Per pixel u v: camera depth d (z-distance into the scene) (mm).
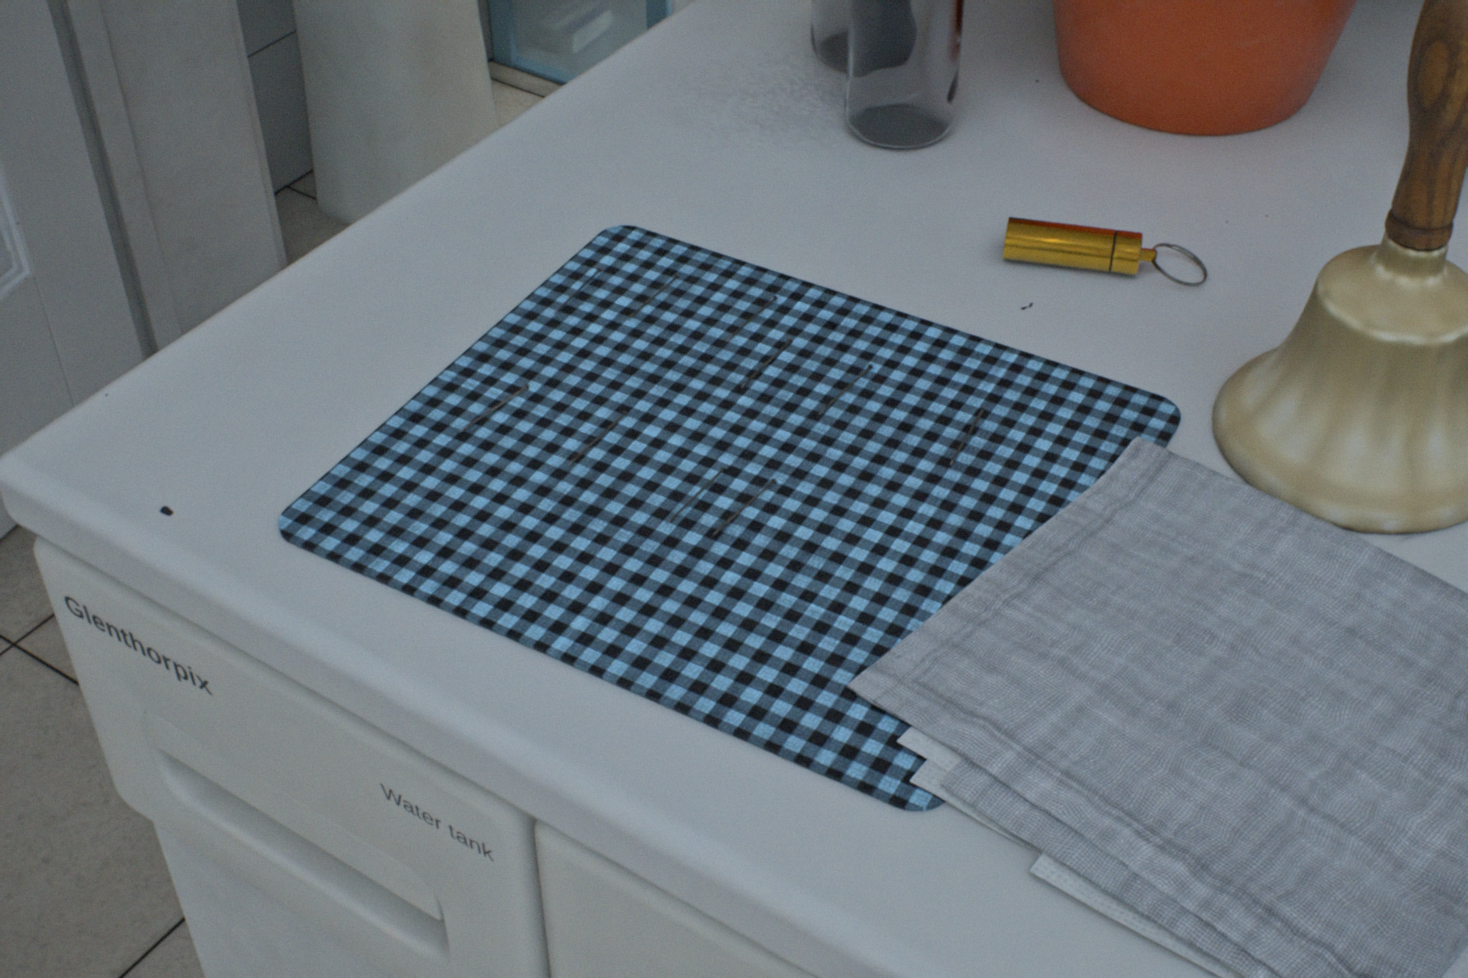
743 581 481
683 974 456
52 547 538
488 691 454
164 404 541
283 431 531
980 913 404
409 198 627
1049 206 623
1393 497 495
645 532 496
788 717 445
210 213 1964
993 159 646
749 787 431
